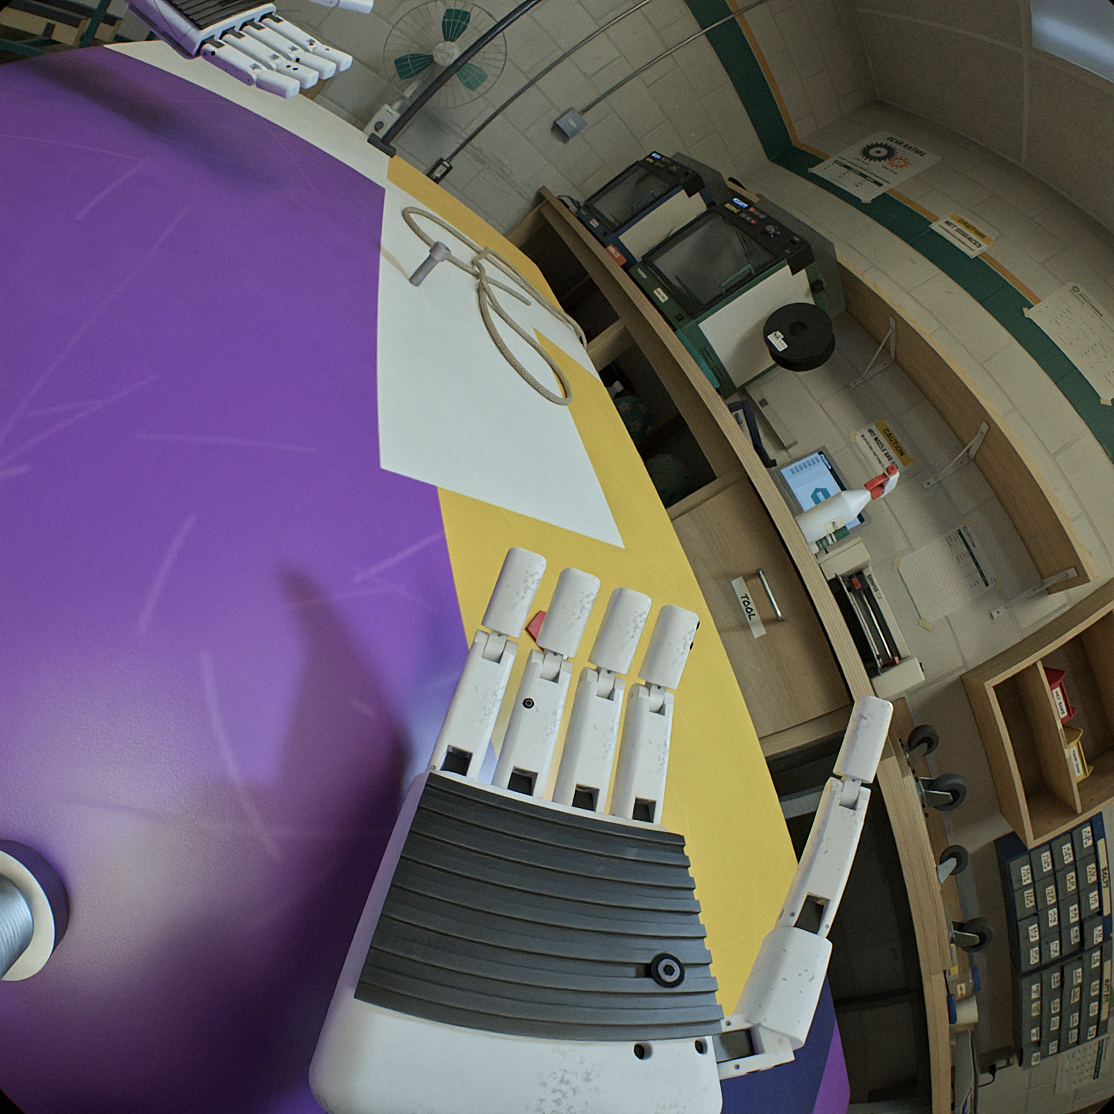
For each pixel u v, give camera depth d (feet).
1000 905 1.742
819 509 2.276
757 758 1.377
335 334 0.712
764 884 0.963
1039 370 2.433
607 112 4.144
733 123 4.362
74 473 0.261
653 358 3.346
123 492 0.308
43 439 0.233
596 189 5.324
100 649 0.240
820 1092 0.533
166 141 0.451
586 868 0.264
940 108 2.586
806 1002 0.173
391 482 0.666
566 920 0.218
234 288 0.537
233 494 0.429
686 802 0.872
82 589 0.243
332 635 0.463
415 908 0.192
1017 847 1.727
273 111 0.917
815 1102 0.488
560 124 4.130
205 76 0.629
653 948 0.213
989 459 2.617
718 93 3.884
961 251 2.984
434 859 0.231
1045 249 2.170
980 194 2.671
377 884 0.219
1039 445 2.459
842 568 2.797
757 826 1.109
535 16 2.679
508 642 0.455
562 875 0.257
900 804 1.639
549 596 0.864
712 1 2.471
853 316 3.912
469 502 0.808
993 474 2.653
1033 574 2.423
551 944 0.198
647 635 1.132
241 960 0.196
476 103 3.714
